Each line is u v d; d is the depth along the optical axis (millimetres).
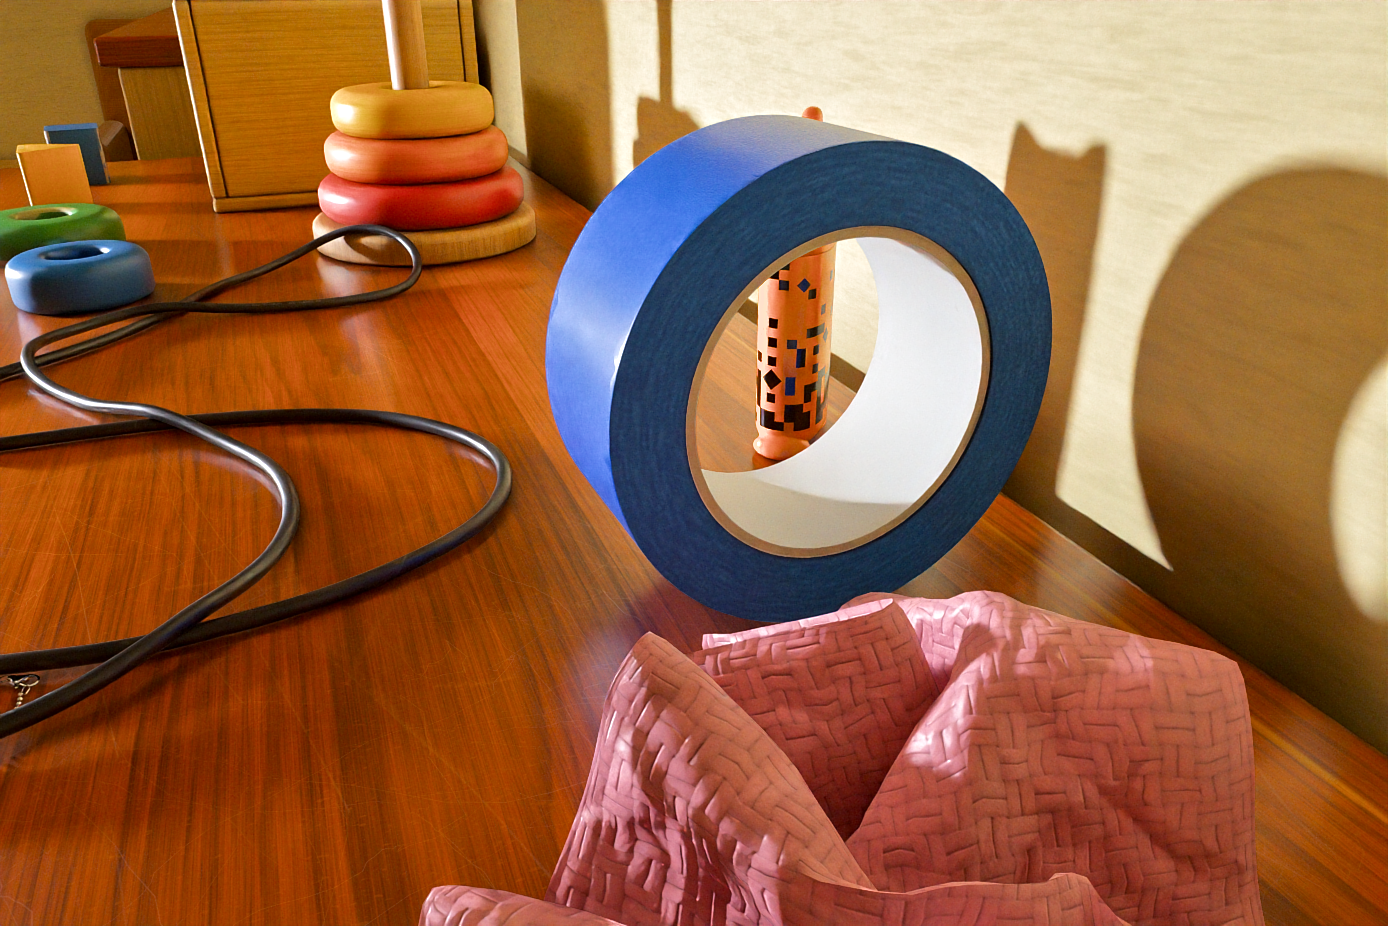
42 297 489
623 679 134
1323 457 237
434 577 279
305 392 403
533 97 882
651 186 230
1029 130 311
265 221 683
